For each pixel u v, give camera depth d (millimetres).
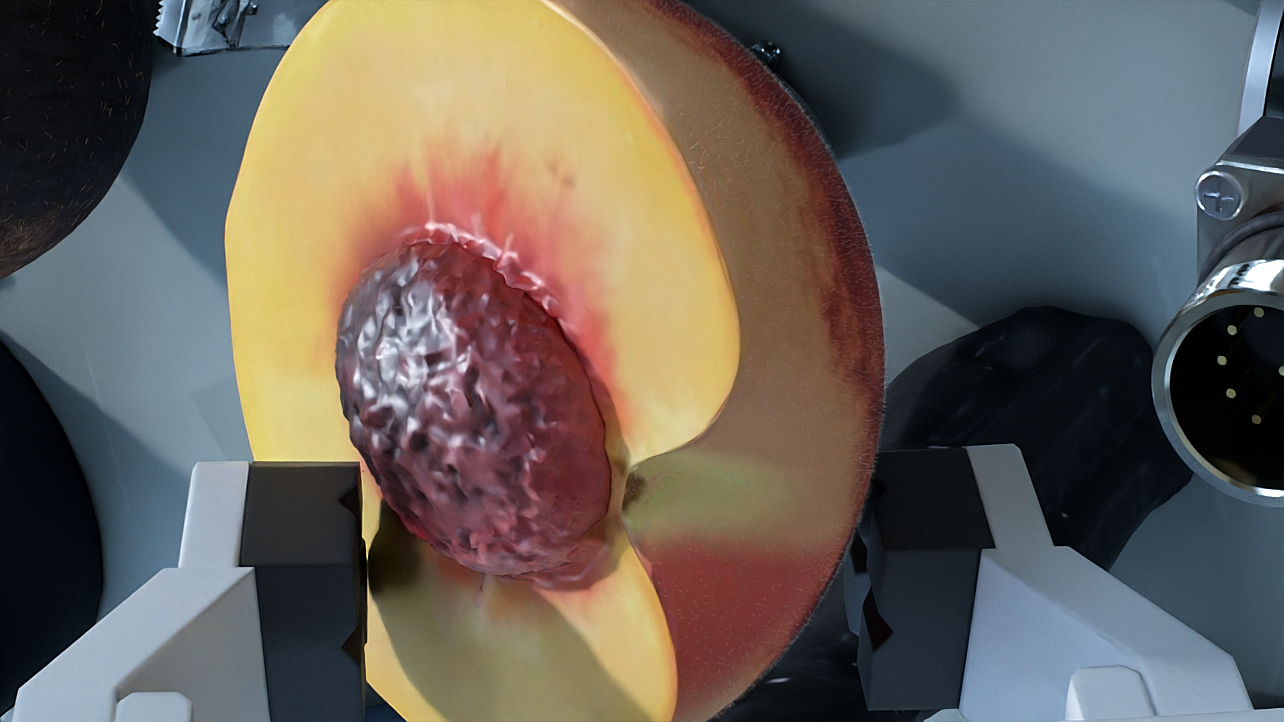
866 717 256
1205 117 296
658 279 171
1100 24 299
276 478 197
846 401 176
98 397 446
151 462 446
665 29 176
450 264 186
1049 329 316
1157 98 299
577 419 178
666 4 181
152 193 412
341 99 198
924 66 316
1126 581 336
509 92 180
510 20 179
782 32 326
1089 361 308
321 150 202
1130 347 310
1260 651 328
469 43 183
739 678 183
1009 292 325
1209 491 321
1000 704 194
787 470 176
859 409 178
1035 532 192
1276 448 219
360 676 194
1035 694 190
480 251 186
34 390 454
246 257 215
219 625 184
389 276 190
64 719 168
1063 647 184
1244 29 288
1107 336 311
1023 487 198
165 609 181
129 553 463
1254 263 209
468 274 184
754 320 166
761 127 174
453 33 184
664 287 171
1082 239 315
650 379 174
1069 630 183
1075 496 300
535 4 176
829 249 174
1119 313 316
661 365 173
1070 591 185
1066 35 302
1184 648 178
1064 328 315
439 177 189
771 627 182
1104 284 316
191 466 440
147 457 446
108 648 176
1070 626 183
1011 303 325
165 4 322
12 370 453
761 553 180
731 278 165
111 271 427
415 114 190
